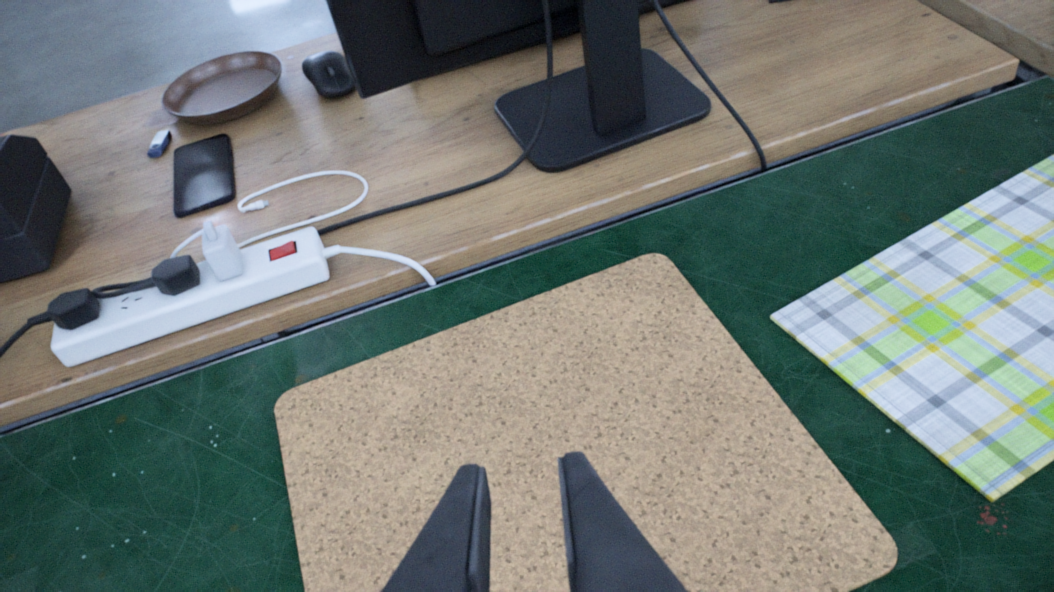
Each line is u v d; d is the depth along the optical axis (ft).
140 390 2.626
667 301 2.496
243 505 2.238
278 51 4.245
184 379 2.628
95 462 2.440
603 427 2.204
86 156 3.790
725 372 2.267
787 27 3.553
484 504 0.466
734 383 2.235
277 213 3.202
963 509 1.888
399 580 0.387
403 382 2.442
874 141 2.896
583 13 2.799
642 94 3.086
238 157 3.555
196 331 2.785
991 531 1.841
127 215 3.374
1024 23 3.266
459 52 3.007
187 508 2.262
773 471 2.025
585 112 3.271
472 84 3.663
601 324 2.474
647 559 0.379
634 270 2.617
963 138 2.826
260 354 2.651
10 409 2.705
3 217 2.975
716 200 2.813
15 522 2.329
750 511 1.959
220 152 3.552
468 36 2.897
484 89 3.614
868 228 2.592
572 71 3.517
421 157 3.313
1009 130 2.815
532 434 2.227
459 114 3.499
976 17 3.427
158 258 3.123
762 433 2.107
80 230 3.353
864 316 2.323
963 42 3.243
